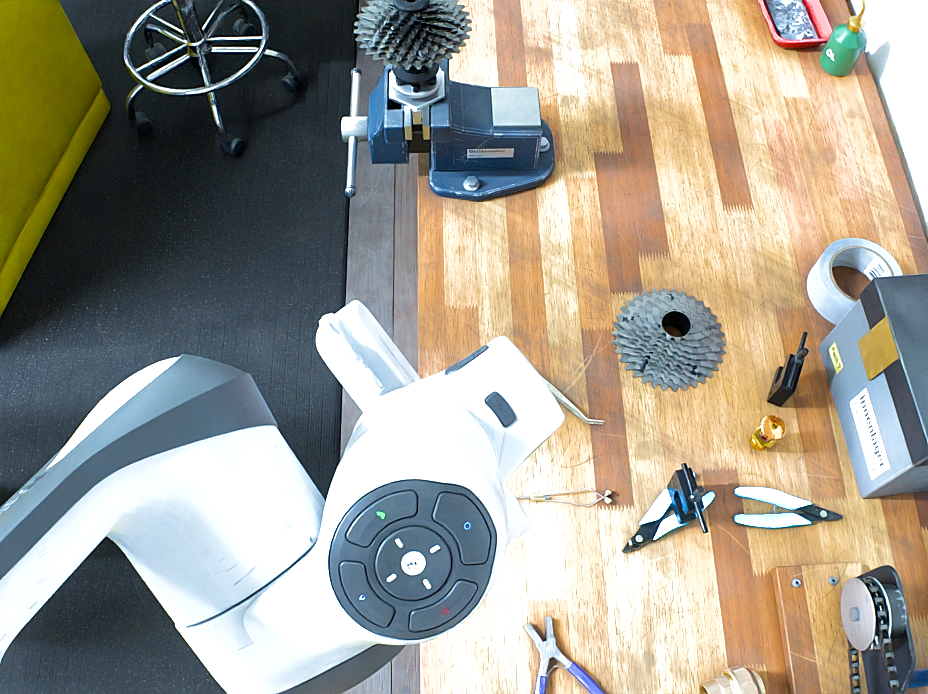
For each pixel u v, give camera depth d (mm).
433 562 345
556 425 495
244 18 2314
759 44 1252
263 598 372
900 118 1195
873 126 1187
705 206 1122
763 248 1095
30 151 1951
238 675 384
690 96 1205
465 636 887
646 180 1140
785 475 963
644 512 945
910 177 1176
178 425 368
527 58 1233
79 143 2141
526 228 1105
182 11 1990
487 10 1276
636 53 1240
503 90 1080
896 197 1133
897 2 1181
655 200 1126
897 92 1199
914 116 1156
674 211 1118
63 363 1935
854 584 800
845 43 1172
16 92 1852
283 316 1990
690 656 878
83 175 2166
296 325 1980
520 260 1084
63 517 326
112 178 2162
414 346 1964
